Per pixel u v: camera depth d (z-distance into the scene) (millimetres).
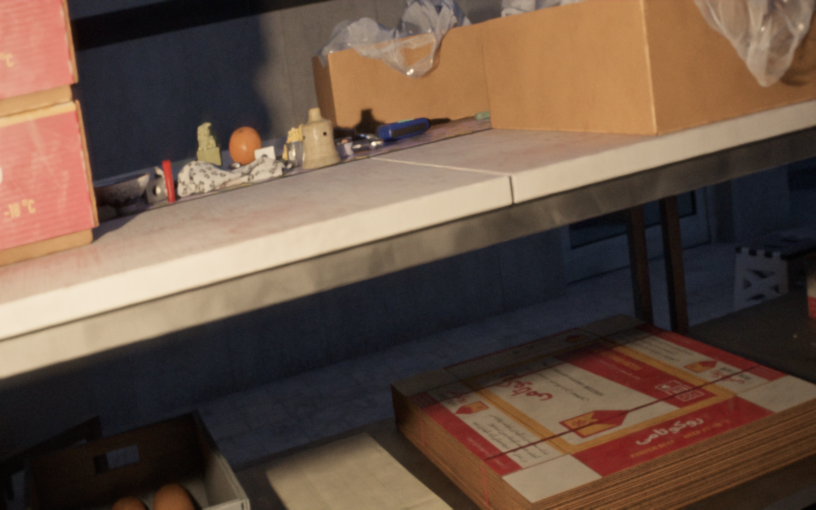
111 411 4045
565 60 1645
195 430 2354
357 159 1905
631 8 1433
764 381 2190
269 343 4242
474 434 2240
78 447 2278
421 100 2323
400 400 2631
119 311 1200
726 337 2884
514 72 1831
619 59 1487
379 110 2311
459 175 1423
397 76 2308
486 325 4465
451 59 2322
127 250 1352
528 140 1673
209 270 1212
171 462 2353
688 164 1448
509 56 1838
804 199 5632
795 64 1495
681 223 5031
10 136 1429
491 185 1325
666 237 2964
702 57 1440
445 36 2314
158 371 4097
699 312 4043
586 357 2586
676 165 1441
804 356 2614
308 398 3964
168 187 1807
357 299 4355
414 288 4437
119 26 3927
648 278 3008
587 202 1397
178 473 2361
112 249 1390
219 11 4054
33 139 1441
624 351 2572
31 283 1243
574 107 1644
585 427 2154
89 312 1169
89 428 3060
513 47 1815
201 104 4063
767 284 3694
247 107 4126
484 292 4550
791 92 1497
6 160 1430
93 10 3888
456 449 2251
